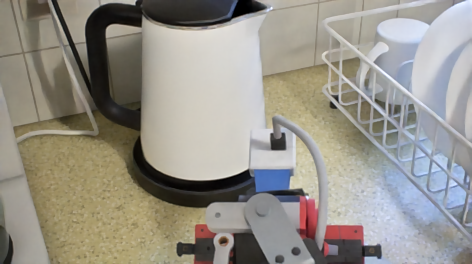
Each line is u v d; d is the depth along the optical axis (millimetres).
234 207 390
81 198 715
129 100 884
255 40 649
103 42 691
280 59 939
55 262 631
